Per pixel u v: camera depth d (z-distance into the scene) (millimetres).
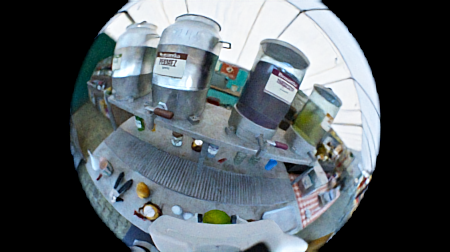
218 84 2559
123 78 241
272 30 1081
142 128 590
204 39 209
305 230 459
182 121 351
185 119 368
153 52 318
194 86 301
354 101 881
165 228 59
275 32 1102
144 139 526
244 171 620
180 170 452
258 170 661
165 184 368
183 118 352
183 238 52
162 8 576
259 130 342
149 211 190
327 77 1294
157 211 219
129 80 273
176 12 852
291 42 1133
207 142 343
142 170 343
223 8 819
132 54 208
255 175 613
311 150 389
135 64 254
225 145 344
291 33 920
